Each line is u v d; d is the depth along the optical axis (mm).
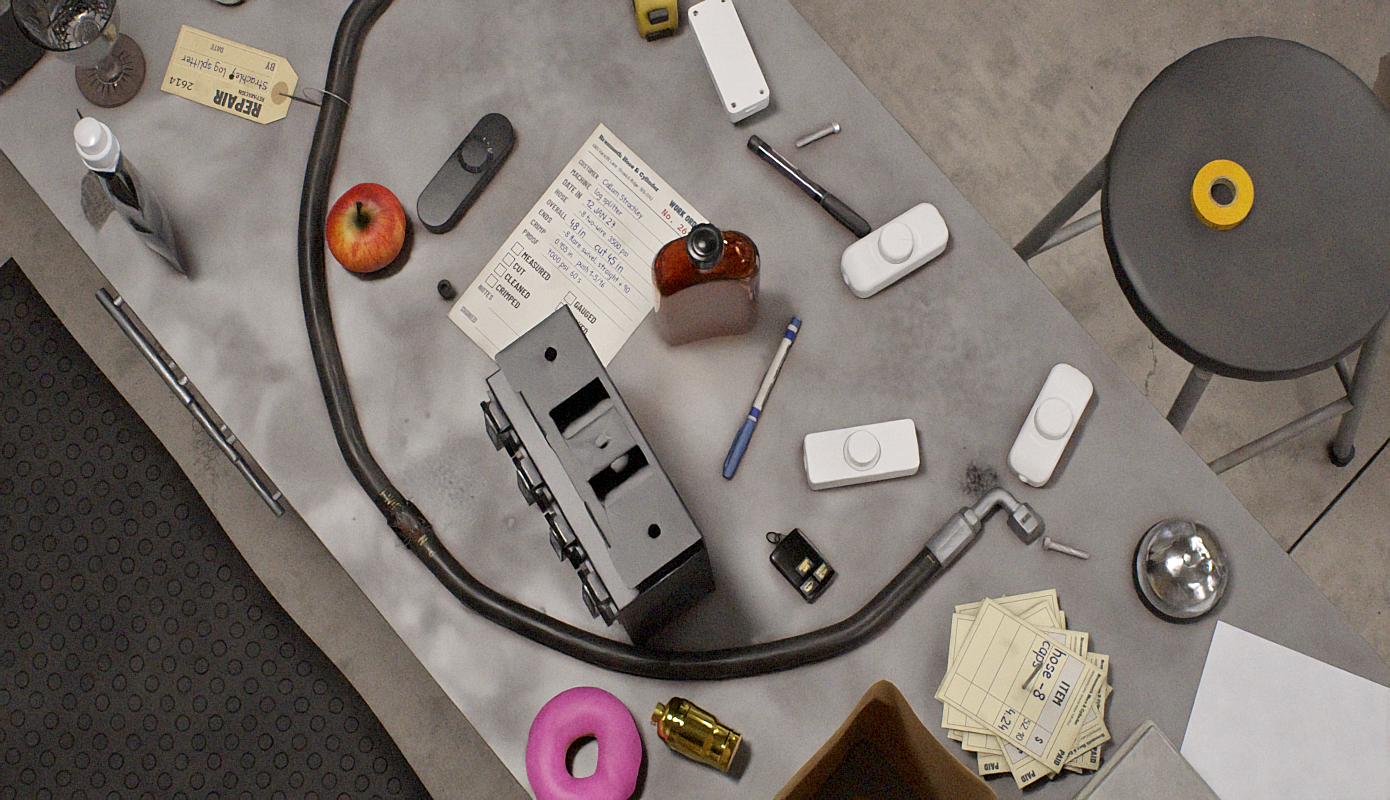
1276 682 2202
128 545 3195
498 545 2234
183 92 2325
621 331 2273
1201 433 3222
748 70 2281
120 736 3144
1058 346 2268
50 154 2315
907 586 2200
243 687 3155
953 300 2278
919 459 2247
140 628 3172
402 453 2253
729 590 2224
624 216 2296
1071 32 3338
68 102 2325
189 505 3205
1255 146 2589
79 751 3140
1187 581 2172
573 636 2195
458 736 3149
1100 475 2243
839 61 2327
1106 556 2227
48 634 3171
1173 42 3333
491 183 2305
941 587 2223
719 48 2286
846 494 2241
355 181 2307
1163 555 2180
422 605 2224
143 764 3136
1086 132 3308
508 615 2199
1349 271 2560
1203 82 2604
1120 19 3341
